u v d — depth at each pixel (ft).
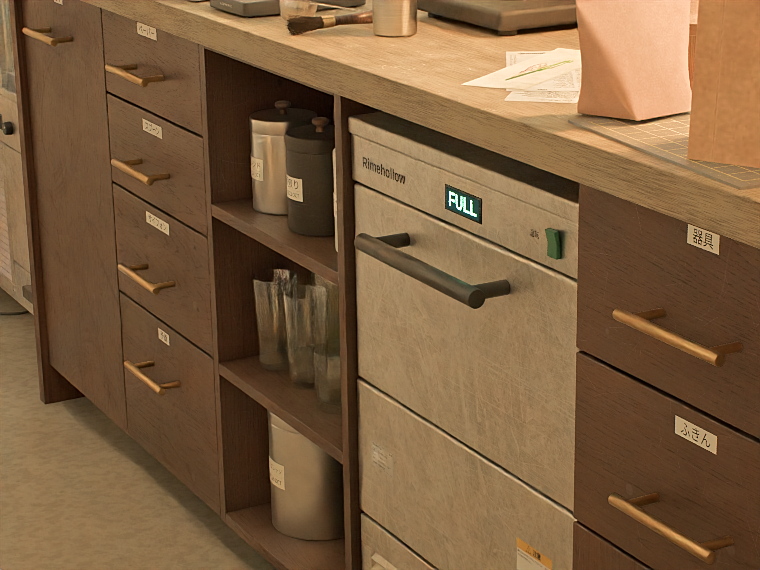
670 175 5.275
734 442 5.393
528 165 6.476
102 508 10.049
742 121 5.260
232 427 9.086
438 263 6.884
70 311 10.944
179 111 8.871
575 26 7.718
